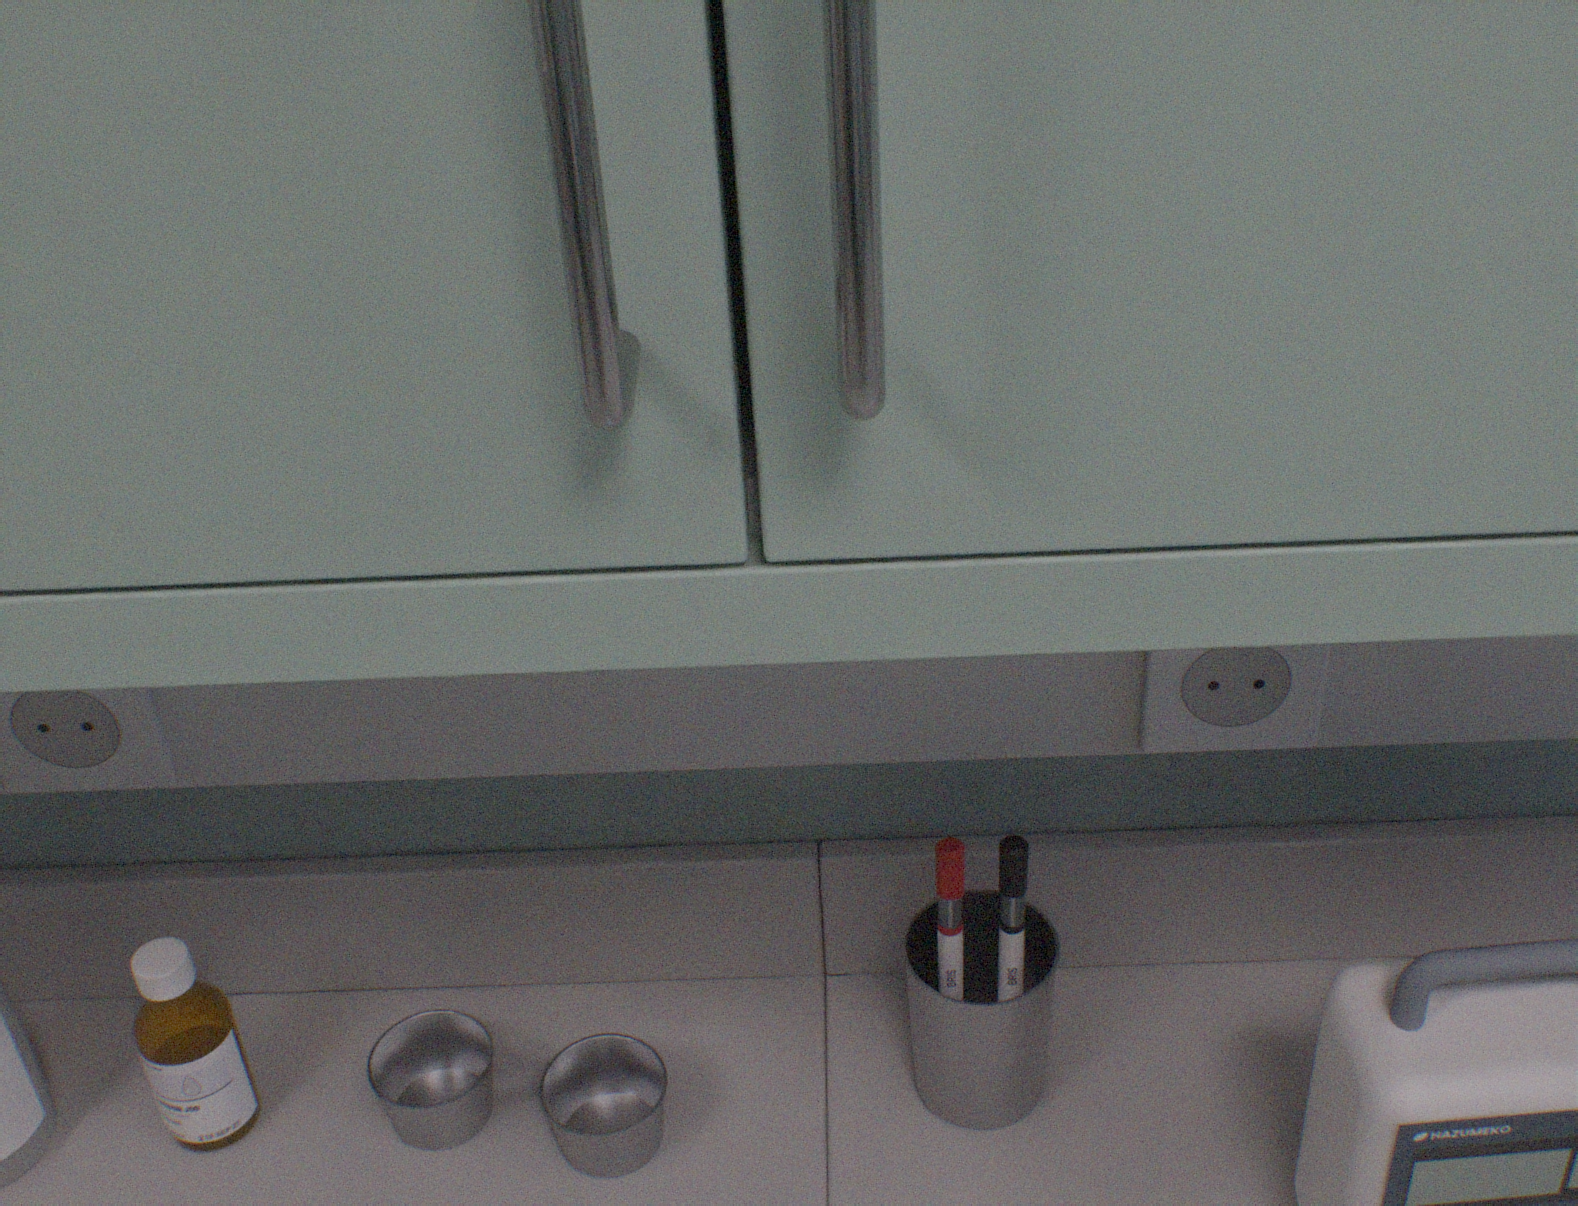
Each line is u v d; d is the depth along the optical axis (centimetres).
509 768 94.6
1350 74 44.3
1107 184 45.9
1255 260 47.1
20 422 49.9
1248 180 45.8
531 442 50.2
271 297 47.7
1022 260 47.1
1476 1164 81.0
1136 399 49.4
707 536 51.9
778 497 51.2
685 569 53.1
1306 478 50.8
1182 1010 104.5
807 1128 99.5
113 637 54.3
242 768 94.6
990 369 48.9
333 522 51.7
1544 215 46.3
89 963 107.1
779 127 45.1
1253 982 105.9
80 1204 97.9
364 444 50.2
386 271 47.3
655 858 102.9
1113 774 101.0
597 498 51.2
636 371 47.4
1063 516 51.5
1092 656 90.4
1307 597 53.4
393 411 49.6
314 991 108.7
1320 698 90.8
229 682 55.2
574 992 107.7
